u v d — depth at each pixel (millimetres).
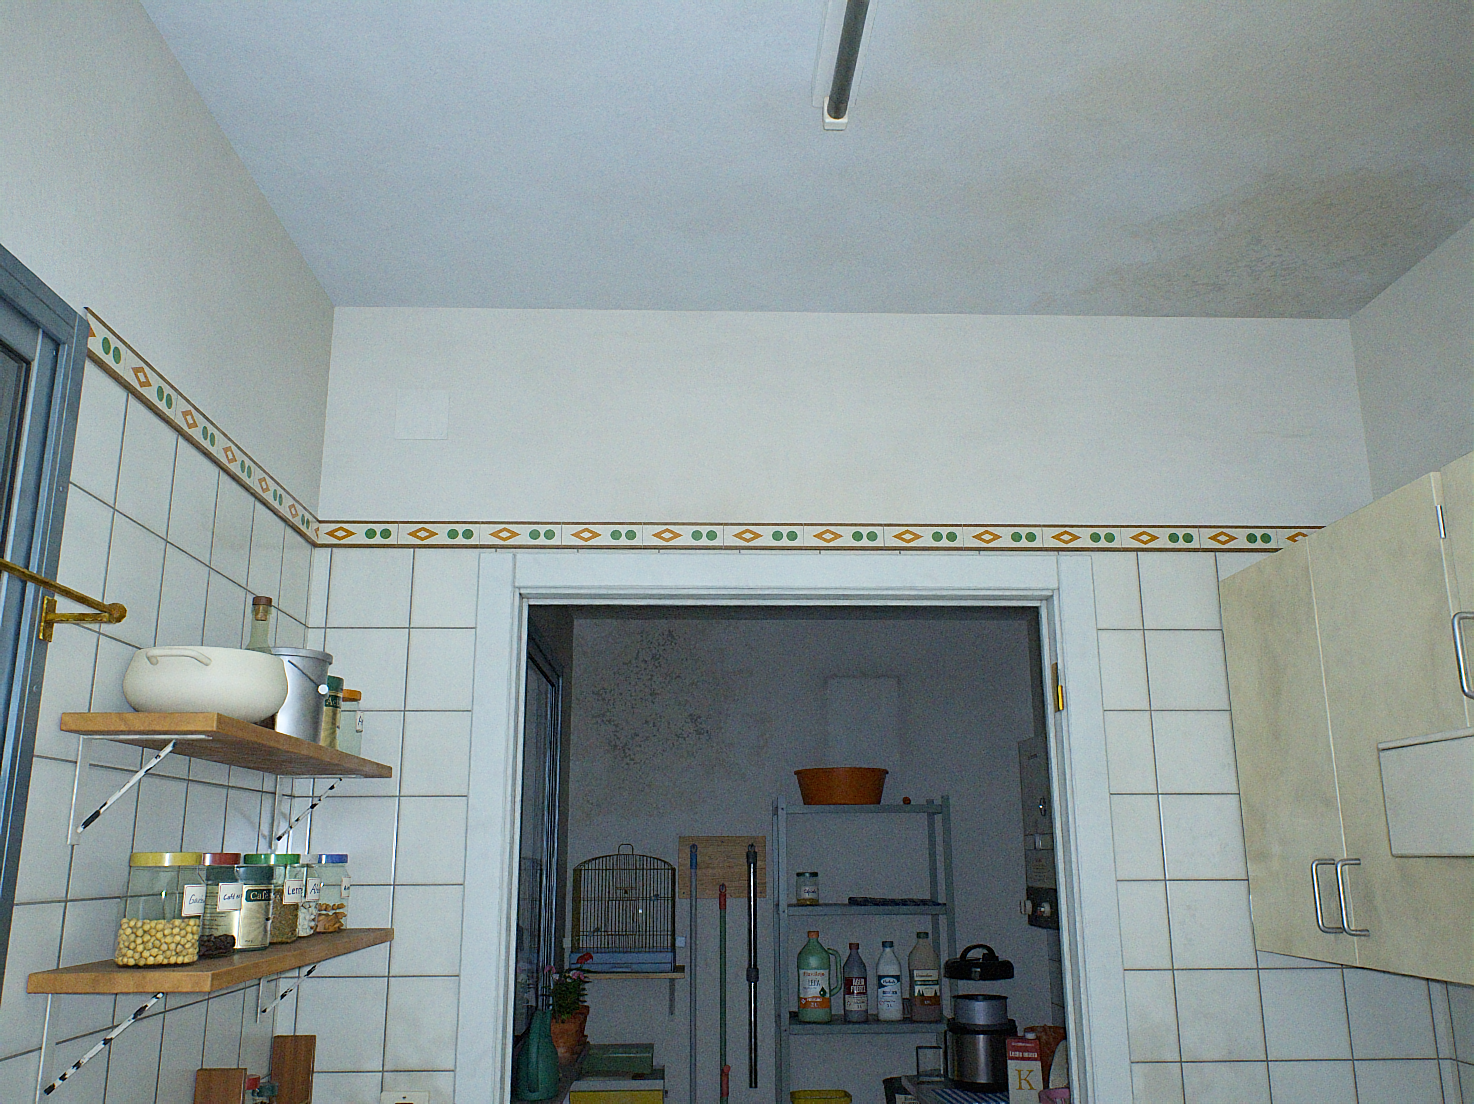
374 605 2213
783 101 1720
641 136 1801
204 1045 1730
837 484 2303
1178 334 2406
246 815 1891
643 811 4490
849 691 4627
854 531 2276
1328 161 1875
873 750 4577
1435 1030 2108
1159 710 2223
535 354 2342
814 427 2329
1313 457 2354
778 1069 4265
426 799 2134
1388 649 1718
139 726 1323
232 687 1424
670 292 2298
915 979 4161
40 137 1282
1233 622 2206
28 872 1265
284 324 2058
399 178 1909
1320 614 1903
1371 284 2281
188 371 1664
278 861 1687
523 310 2363
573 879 4166
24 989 1258
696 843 4448
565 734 4349
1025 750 3923
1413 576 1660
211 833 1752
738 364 2354
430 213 2013
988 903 4459
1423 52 1622
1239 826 2179
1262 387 2385
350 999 2051
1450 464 1580
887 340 2378
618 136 1801
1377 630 1746
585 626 4647
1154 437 2351
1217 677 2243
